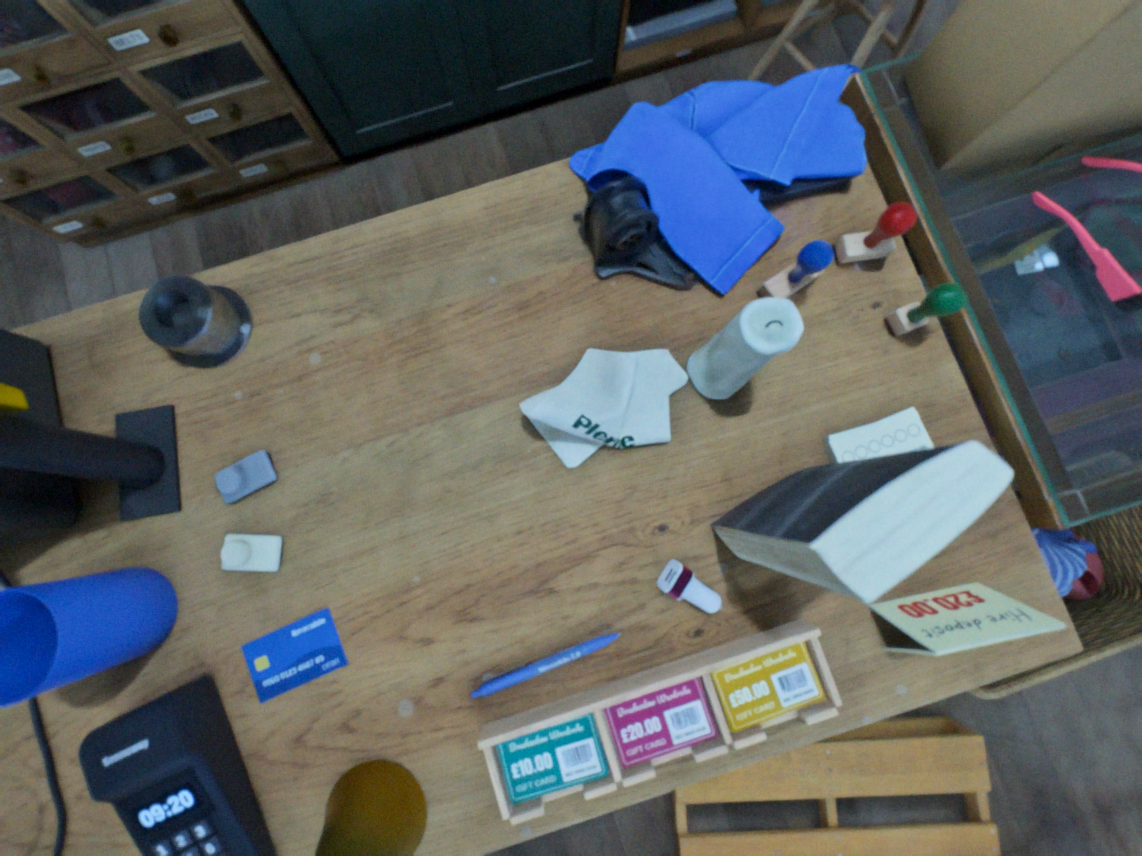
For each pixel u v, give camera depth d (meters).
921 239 0.464
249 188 1.460
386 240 0.459
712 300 0.445
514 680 0.396
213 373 0.445
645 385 0.420
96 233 1.444
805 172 0.430
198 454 0.436
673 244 0.432
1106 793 1.244
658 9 1.431
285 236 1.485
